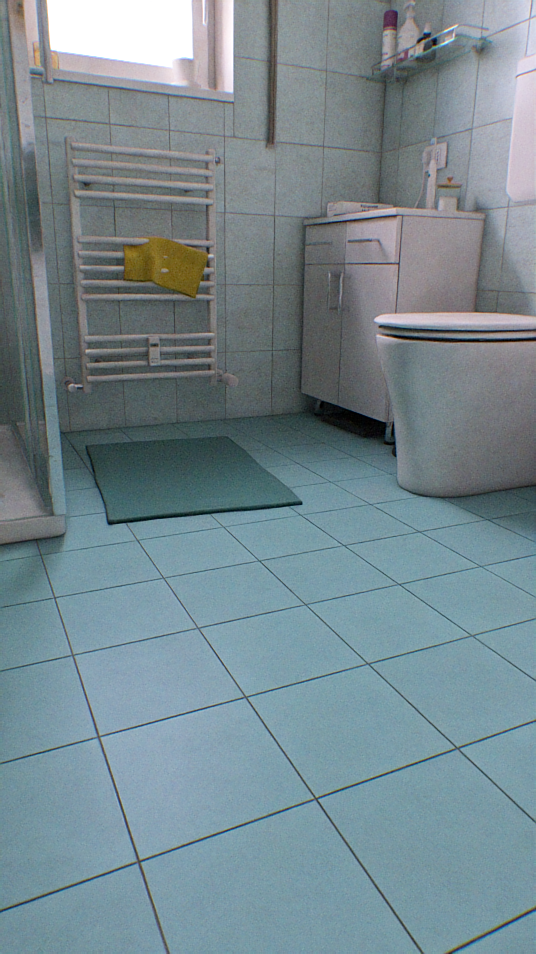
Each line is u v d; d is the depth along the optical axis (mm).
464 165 2170
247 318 2523
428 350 1546
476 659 1000
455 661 994
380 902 611
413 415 1662
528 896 619
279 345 2611
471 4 2064
